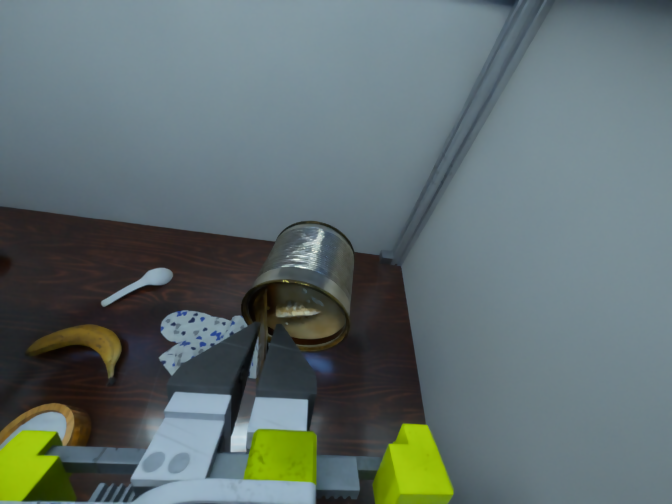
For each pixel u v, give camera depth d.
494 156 0.344
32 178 0.539
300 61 0.355
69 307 0.478
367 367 0.480
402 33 0.326
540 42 0.289
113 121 0.435
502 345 0.287
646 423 0.162
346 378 0.463
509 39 0.302
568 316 0.219
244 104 0.402
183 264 0.573
